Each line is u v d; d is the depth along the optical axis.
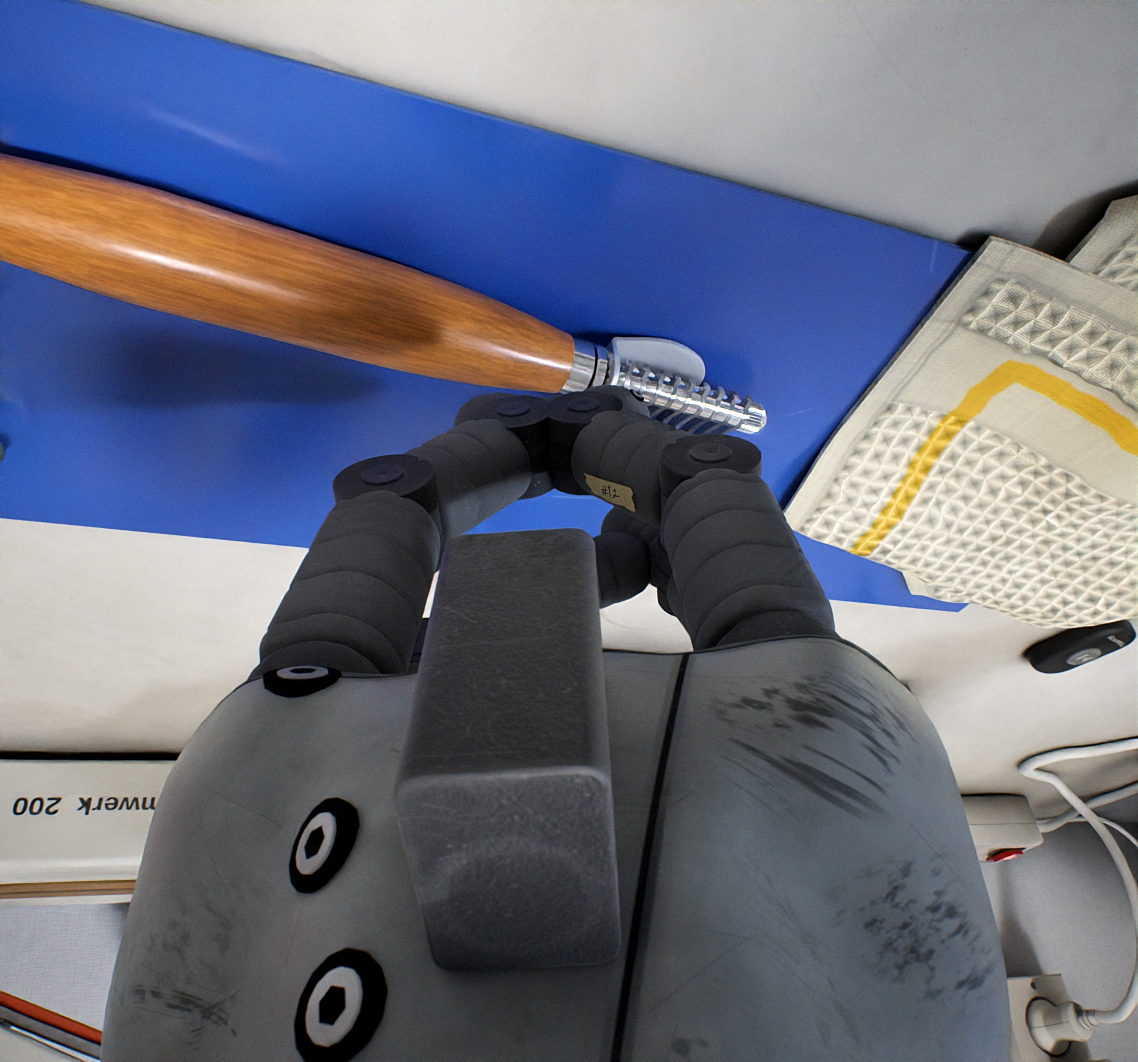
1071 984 0.733
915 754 0.091
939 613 0.428
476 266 0.227
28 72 0.177
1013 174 0.226
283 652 0.110
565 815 0.058
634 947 0.068
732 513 0.131
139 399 0.252
